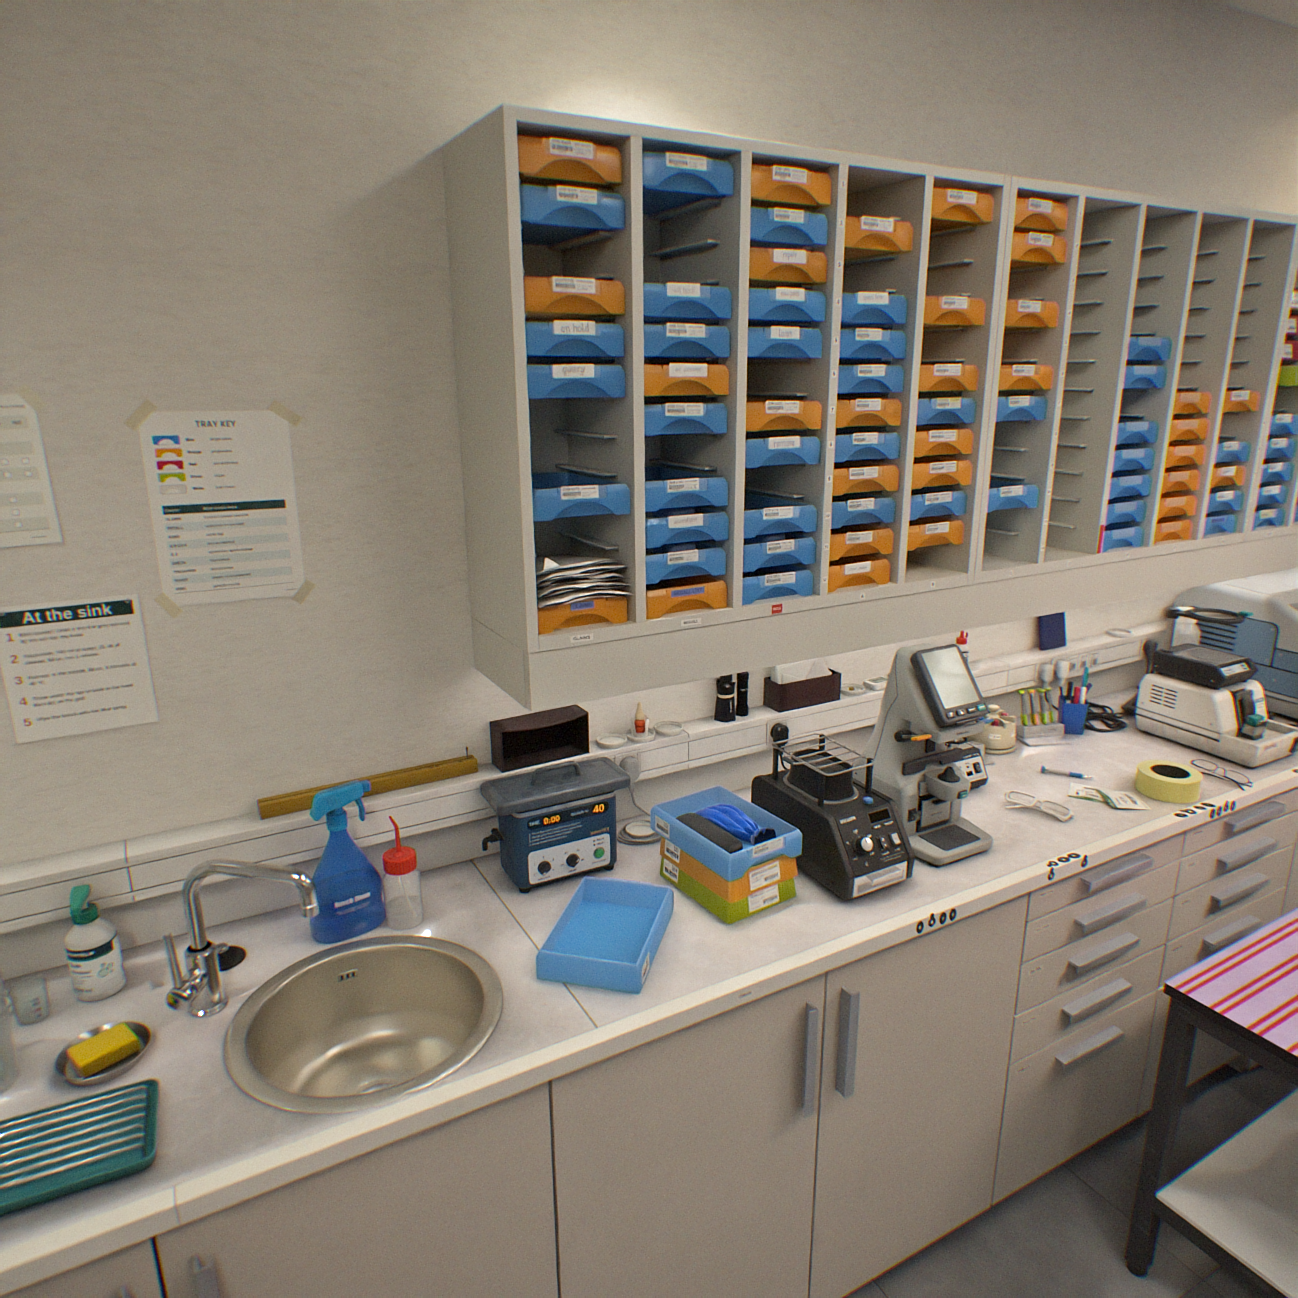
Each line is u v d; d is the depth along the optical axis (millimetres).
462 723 1750
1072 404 2123
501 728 1734
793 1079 1576
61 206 1269
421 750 1723
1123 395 2219
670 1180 1487
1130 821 1957
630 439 1486
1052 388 1939
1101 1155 2259
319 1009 1507
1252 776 2173
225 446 1438
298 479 1503
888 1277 1957
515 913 1633
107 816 1484
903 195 1683
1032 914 1810
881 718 1873
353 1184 1195
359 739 1659
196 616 1478
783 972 1470
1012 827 1934
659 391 1491
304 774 1625
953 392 1864
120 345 1340
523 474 1398
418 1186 1247
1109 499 2278
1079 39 2090
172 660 1476
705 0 1643
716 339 1518
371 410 1533
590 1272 1448
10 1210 1048
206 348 1394
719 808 1751
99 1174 1081
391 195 1469
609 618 1549
